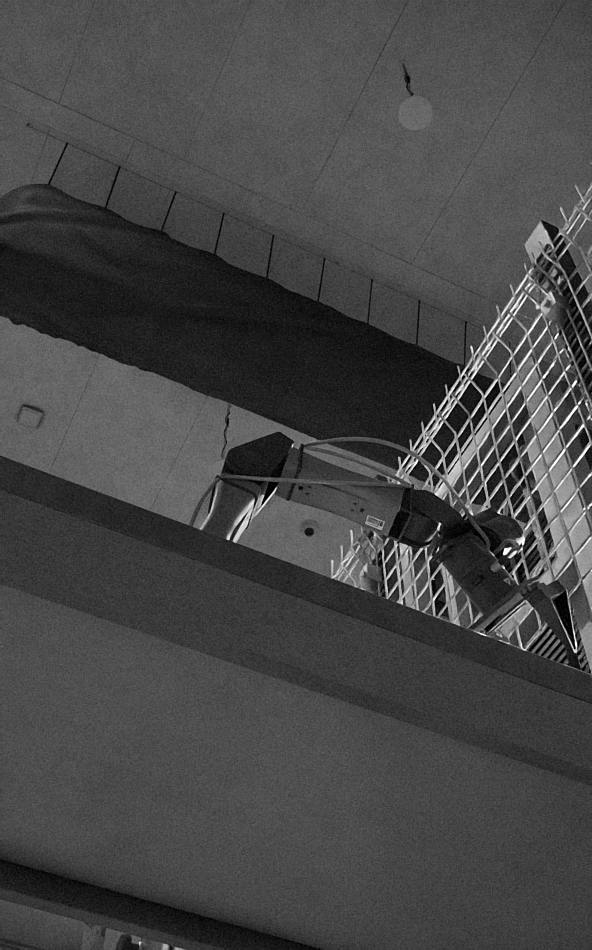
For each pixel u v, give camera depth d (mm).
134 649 1045
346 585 1141
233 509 1386
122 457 11572
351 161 9699
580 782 1149
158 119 9505
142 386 11065
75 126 9542
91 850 1226
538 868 1235
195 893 1270
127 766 1143
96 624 1026
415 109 8157
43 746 1126
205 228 10079
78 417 11289
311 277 10350
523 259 10218
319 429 9499
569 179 9770
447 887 1258
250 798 1170
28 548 977
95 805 1180
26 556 968
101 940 1906
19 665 1059
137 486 11789
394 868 1238
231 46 9163
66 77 9308
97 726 1108
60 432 11399
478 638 1174
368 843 1212
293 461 1510
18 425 11355
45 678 1069
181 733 1112
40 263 8566
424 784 1153
